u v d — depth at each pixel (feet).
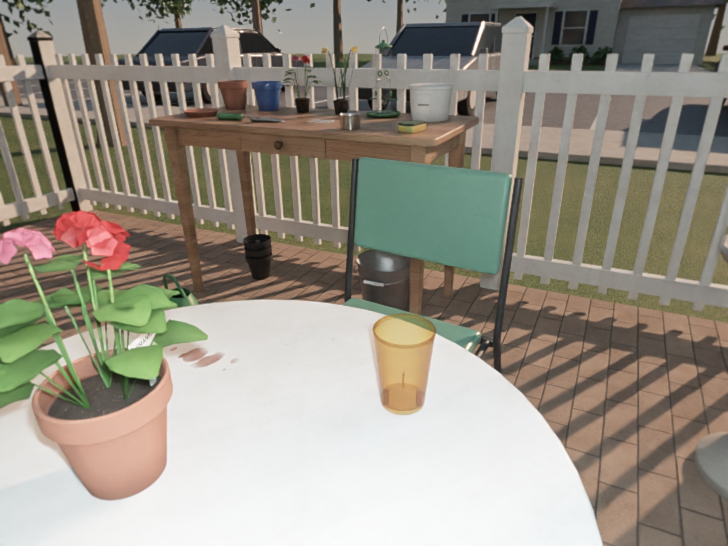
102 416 1.458
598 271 7.563
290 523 1.571
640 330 7.109
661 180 6.785
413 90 6.534
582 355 6.561
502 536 1.523
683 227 6.879
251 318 2.743
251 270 8.697
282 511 1.612
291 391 2.165
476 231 4.100
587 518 1.577
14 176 10.897
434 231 4.288
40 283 8.706
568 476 1.729
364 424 1.974
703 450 4.837
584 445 5.107
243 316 2.764
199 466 1.787
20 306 1.392
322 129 6.137
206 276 8.900
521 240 7.925
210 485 1.709
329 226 9.411
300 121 6.776
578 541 1.505
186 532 1.546
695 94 6.255
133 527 1.564
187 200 7.691
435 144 5.516
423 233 4.344
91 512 1.615
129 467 1.600
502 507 1.617
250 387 2.193
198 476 1.745
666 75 6.311
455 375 2.257
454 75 7.414
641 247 7.204
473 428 1.948
